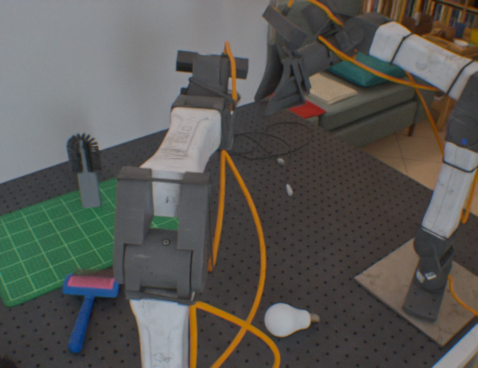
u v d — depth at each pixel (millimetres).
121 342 869
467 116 753
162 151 534
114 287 931
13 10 1062
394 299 967
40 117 1237
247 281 1007
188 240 475
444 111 3179
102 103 1334
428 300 953
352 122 2668
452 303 961
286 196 1256
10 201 1191
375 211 1219
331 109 2497
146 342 528
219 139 654
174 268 479
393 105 2815
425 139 3173
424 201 1262
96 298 951
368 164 1400
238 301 962
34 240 1075
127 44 1292
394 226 1173
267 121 1589
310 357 860
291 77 877
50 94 1223
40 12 1104
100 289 926
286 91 907
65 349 849
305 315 895
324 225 1166
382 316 942
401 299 967
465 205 2585
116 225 479
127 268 483
